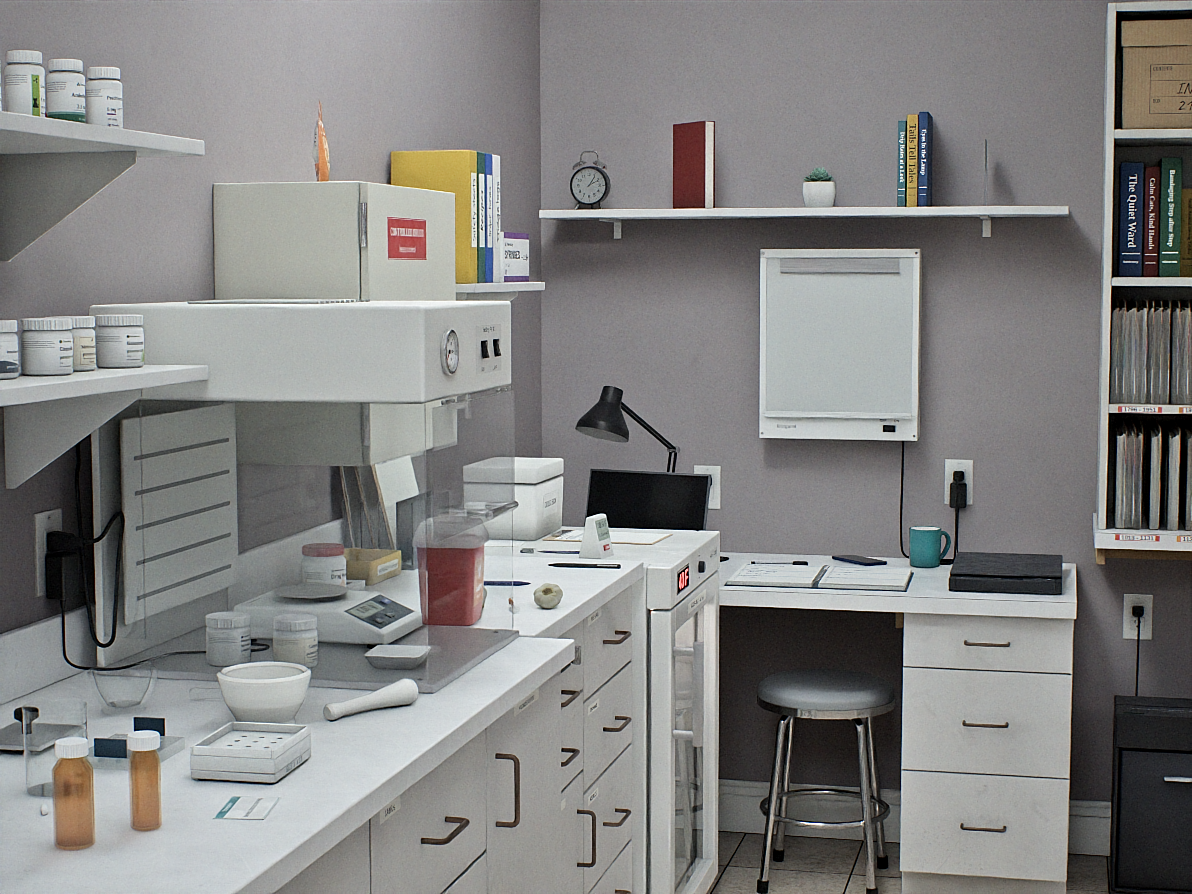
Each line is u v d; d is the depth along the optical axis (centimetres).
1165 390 450.7
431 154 394.0
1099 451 456.2
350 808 206.1
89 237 277.6
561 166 511.6
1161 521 468.9
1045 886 448.0
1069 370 484.7
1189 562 481.7
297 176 352.1
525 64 496.8
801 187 496.9
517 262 431.2
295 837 194.3
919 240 490.8
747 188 500.2
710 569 428.0
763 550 507.6
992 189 485.3
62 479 271.6
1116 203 477.2
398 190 325.0
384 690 250.7
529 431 507.7
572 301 514.2
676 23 500.9
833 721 507.1
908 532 498.0
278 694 236.6
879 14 488.2
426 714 248.6
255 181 334.0
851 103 491.9
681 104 502.5
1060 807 438.1
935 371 492.8
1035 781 439.0
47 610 268.2
